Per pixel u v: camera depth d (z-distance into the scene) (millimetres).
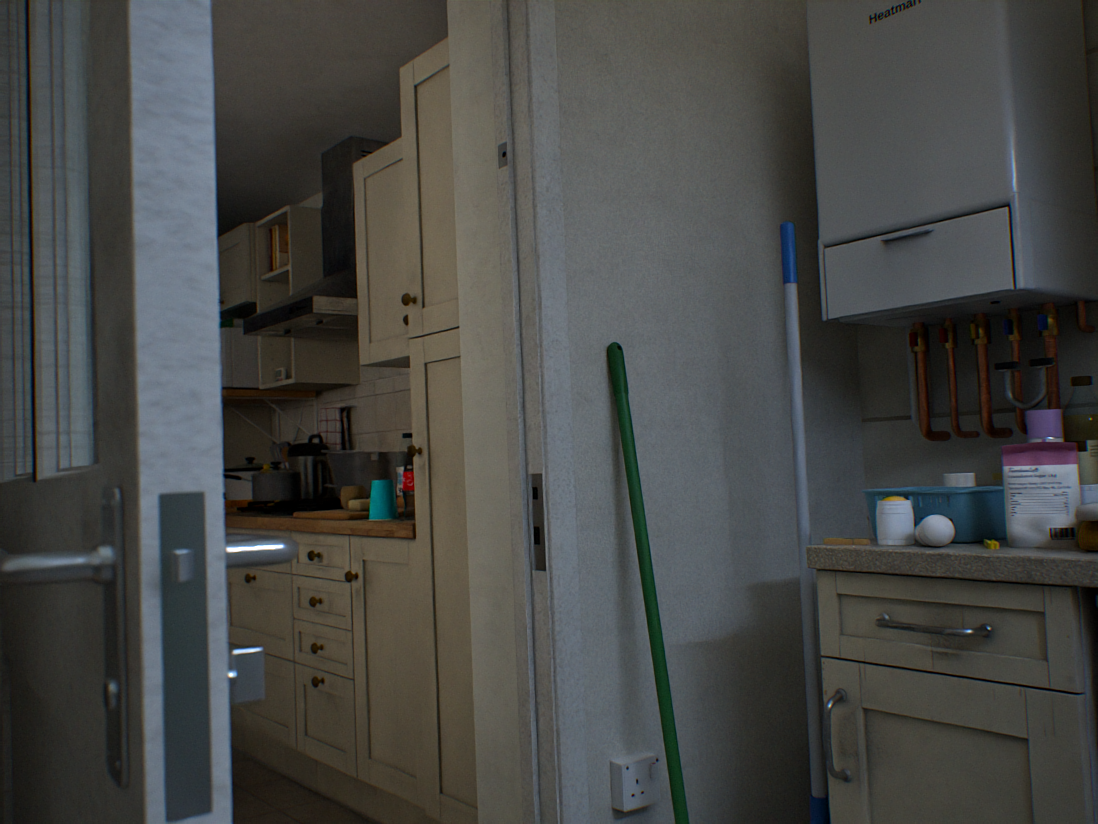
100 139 615
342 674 2991
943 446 2131
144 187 545
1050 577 1333
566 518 1751
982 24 1752
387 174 3322
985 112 1748
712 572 1974
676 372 1953
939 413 2138
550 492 1743
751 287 2097
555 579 1735
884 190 1903
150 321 542
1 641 1141
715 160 2058
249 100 3325
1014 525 1469
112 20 581
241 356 4238
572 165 1833
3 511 1117
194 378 552
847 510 2235
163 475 540
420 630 2606
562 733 1722
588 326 1830
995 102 1734
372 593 2863
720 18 2096
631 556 1854
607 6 1910
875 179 1918
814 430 2186
